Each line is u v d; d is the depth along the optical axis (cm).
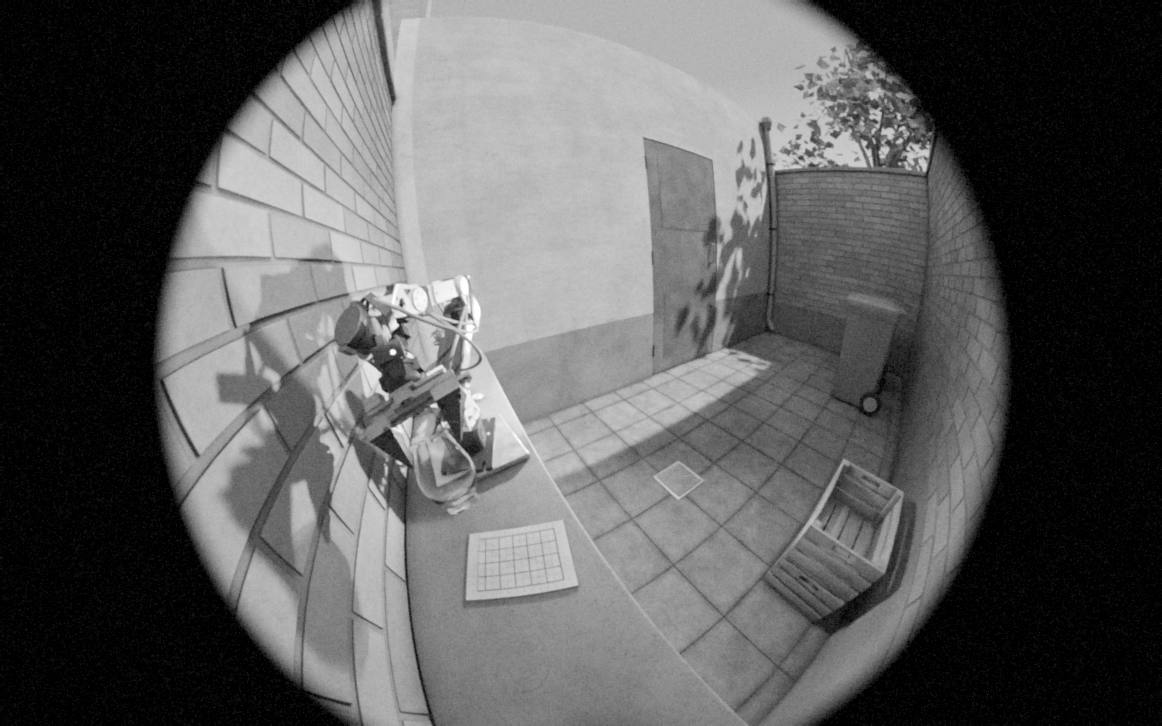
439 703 13.0
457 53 78.8
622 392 218.1
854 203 164.4
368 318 29.3
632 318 205.7
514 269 151.1
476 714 12.7
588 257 171.2
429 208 115.3
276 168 14.1
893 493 47.2
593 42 106.4
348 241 44.5
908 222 115.1
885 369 164.6
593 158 146.8
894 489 47.0
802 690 21.7
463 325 58.8
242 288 12.3
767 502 101.8
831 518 64.5
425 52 69.7
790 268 270.9
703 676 42.3
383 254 78.1
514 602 29.3
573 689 17.3
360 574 20.2
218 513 5.3
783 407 168.7
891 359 174.1
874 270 171.4
